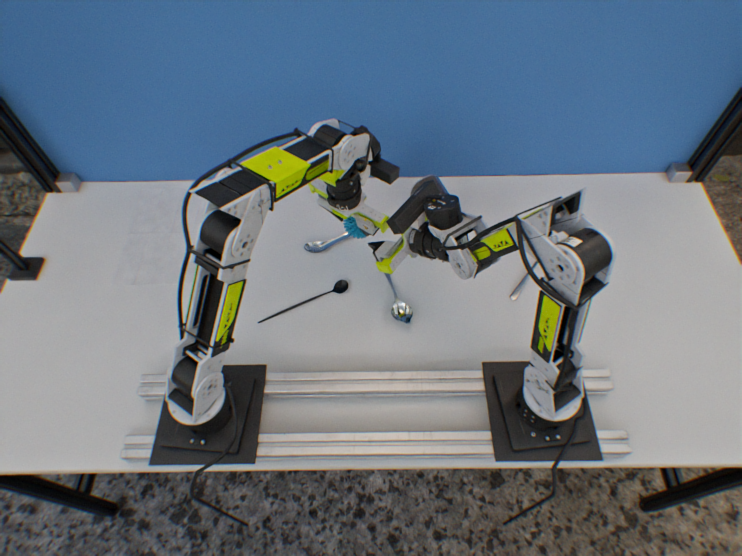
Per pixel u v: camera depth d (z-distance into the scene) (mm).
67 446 930
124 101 1087
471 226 847
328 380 955
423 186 904
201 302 775
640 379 982
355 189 906
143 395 949
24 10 920
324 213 1226
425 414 951
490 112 1117
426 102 1093
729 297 1079
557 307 647
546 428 872
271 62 1009
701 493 1209
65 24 942
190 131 1157
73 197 1267
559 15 932
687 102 1100
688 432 925
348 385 942
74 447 929
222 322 735
